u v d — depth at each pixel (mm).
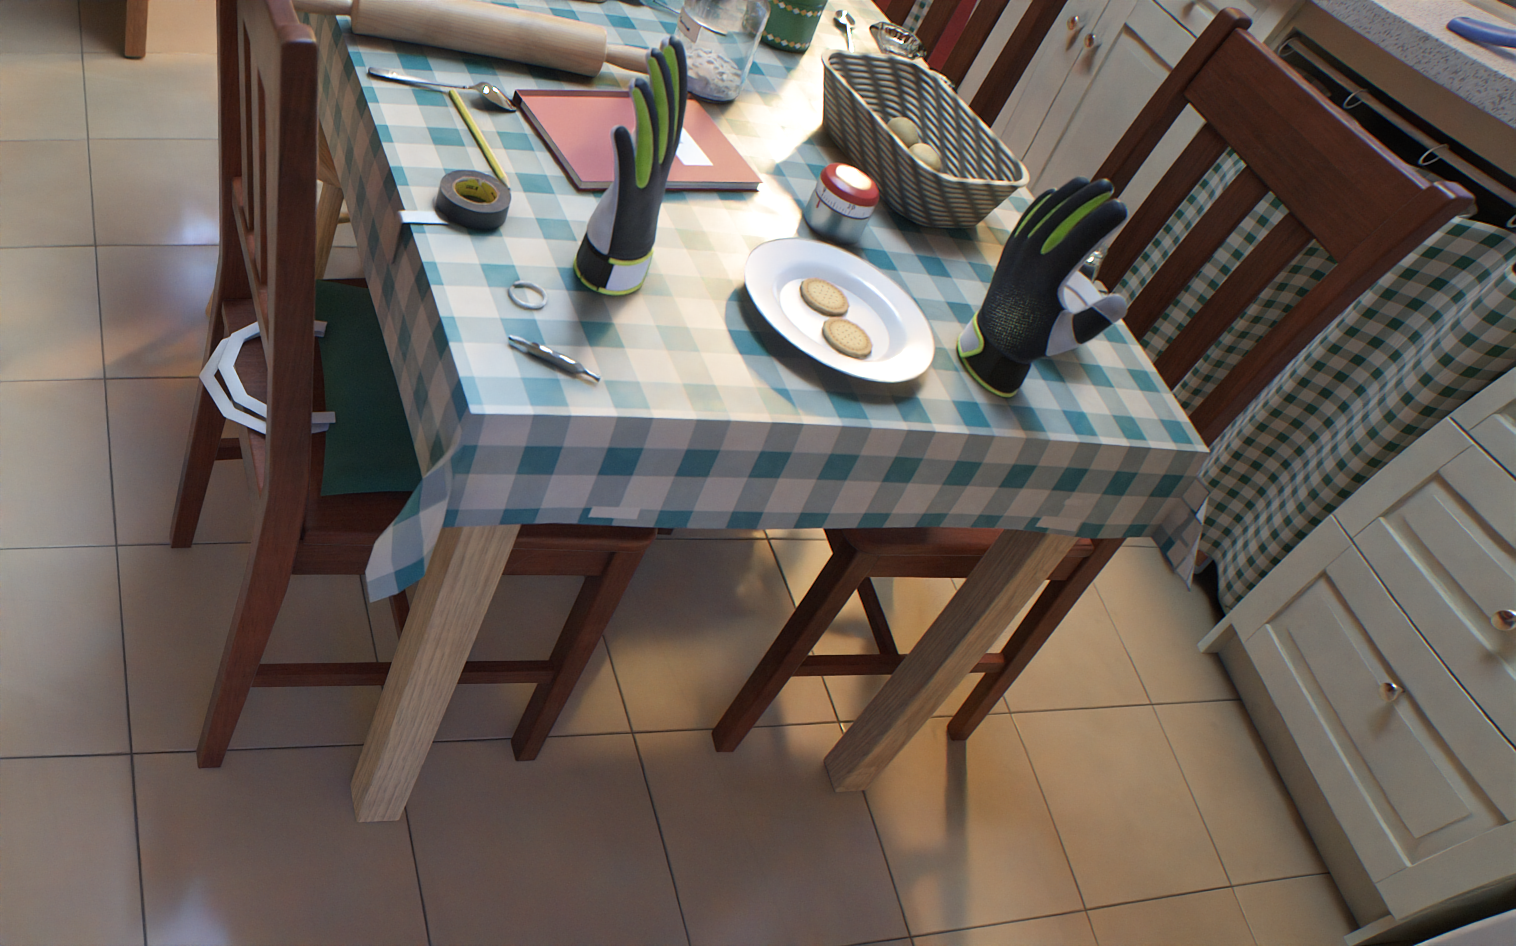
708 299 1081
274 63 893
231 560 1855
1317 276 1599
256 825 1629
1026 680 1818
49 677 1734
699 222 1146
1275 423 1682
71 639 1768
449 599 1259
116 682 1735
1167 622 1909
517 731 1683
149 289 2166
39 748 1675
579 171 1154
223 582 1833
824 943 1566
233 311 1476
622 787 1682
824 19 1444
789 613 1859
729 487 1055
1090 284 1069
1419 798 1455
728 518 1083
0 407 1999
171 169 2363
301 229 992
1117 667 1845
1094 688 1818
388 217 1155
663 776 1694
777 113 1283
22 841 1603
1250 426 1717
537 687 1601
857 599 1883
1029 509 1097
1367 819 1529
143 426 1989
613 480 1042
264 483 1267
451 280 1066
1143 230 1280
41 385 2028
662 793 1679
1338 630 1574
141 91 2513
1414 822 1462
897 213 1197
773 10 1343
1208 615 1926
